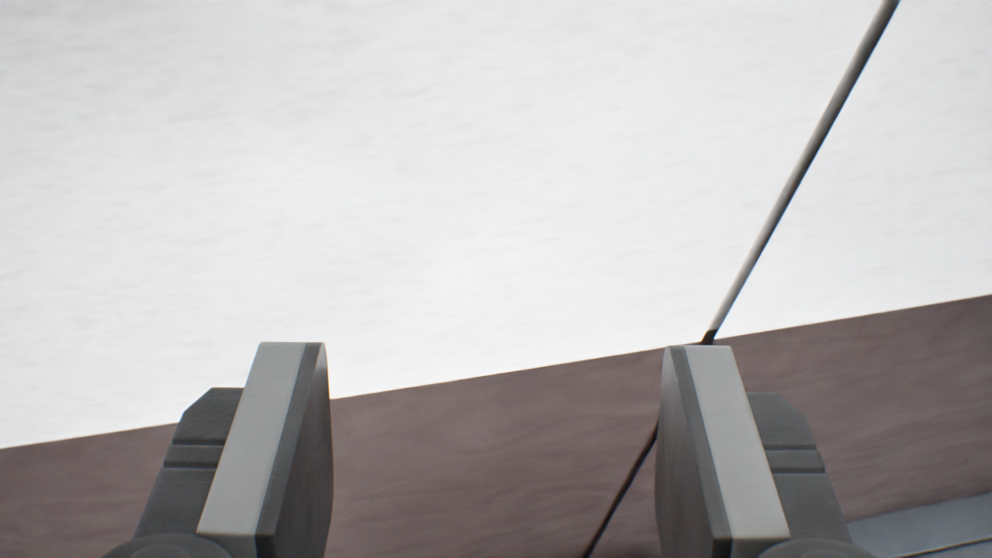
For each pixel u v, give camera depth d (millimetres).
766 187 225
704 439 123
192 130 174
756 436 124
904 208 245
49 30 148
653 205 223
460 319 255
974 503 564
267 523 110
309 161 188
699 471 118
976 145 224
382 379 278
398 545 430
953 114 212
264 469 118
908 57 191
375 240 215
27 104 160
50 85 158
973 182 239
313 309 237
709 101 193
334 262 220
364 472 342
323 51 163
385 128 183
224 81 165
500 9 162
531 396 308
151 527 116
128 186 184
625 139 199
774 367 324
